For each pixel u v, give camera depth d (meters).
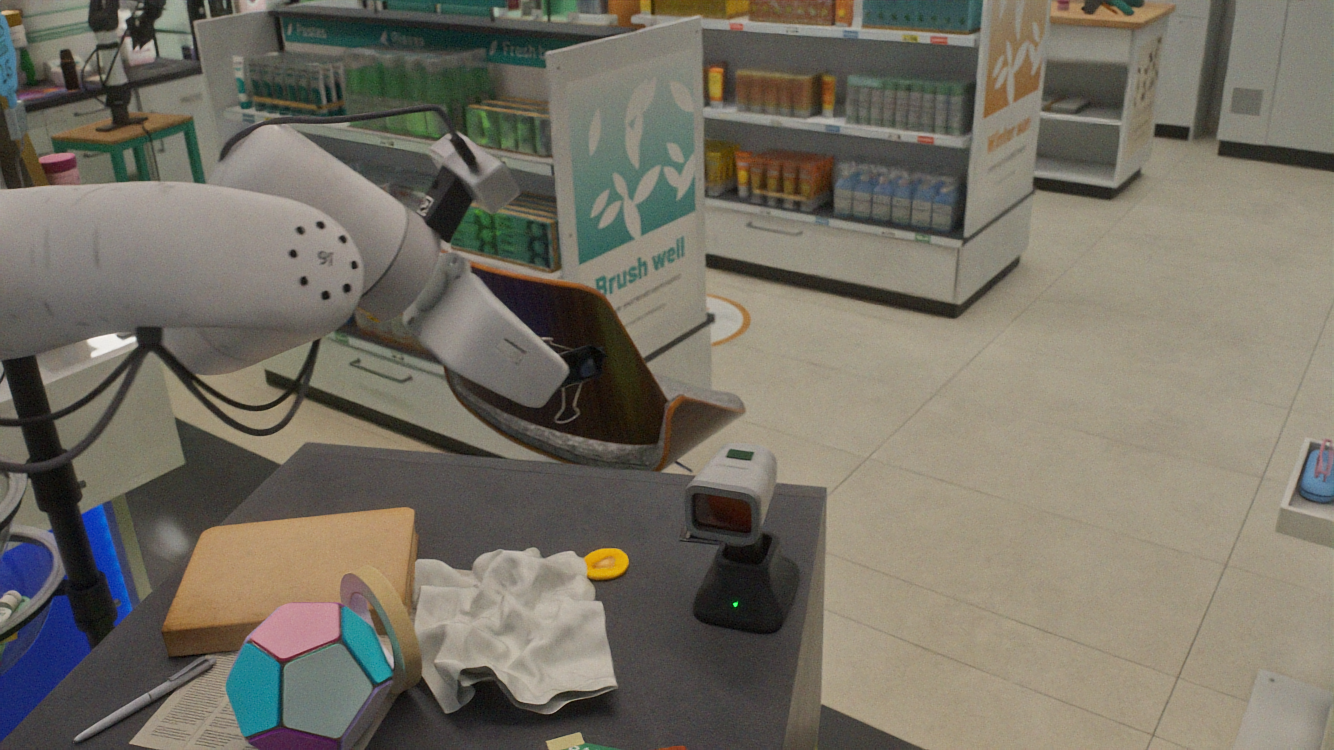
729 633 1.065
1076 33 5.307
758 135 4.871
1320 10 5.651
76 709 0.994
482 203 0.704
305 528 1.194
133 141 3.938
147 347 0.533
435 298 0.744
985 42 3.833
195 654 1.059
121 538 1.905
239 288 0.549
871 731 2.316
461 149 0.705
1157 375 3.767
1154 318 4.203
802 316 4.341
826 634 2.602
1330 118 5.805
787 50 4.640
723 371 3.912
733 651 1.042
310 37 3.603
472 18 3.230
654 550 1.194
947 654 2.525
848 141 4.623
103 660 1.057
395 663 0.967
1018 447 3.360
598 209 2.921
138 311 0.524
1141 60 5.336
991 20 3.833
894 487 3.177
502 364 0.693
